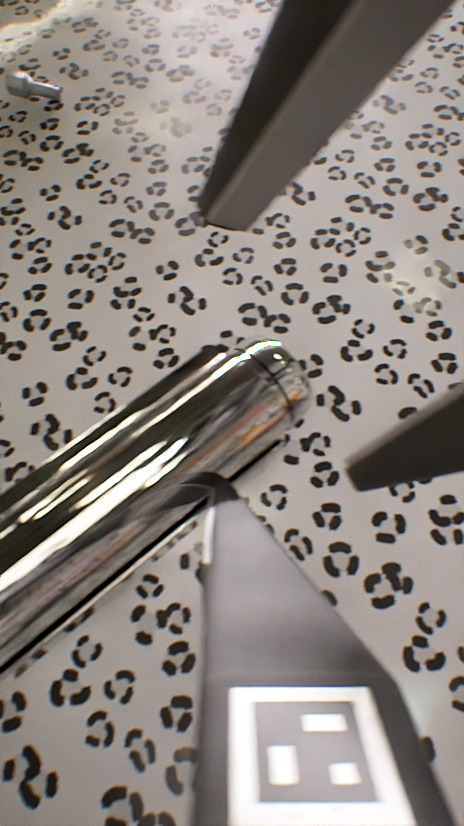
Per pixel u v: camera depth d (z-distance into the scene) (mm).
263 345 142
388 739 59
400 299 410
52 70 554
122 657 312
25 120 523
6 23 595
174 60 551
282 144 83
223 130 502
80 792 285
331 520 340
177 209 462
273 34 77
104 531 122
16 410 386
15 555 117
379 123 495
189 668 308
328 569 327
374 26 71
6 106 533
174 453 128
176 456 128
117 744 293
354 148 483
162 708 300
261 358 140
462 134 483
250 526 113
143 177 481
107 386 390
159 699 302
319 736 59
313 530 338
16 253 450
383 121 496
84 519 121
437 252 427
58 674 310
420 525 336
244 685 66
